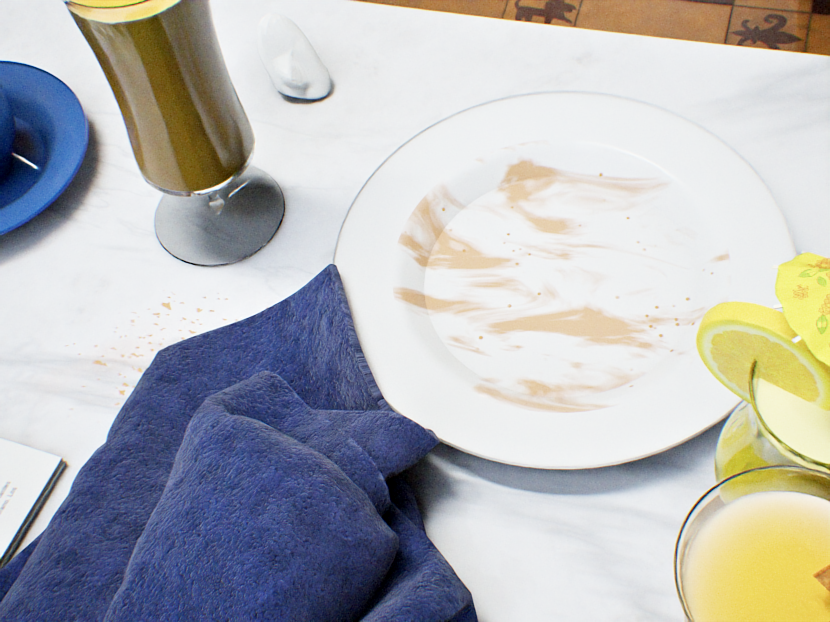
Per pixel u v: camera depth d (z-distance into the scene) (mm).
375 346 561
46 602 490
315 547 460
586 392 553
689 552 350
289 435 526
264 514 466
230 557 457
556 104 631
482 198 619
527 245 601
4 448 563
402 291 581
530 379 560
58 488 557
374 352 559
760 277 564
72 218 643
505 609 507
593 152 618
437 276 596
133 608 463
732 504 357
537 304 582
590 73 667
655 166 607
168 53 510
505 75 672
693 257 588
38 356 597
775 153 625
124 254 627
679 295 578
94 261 626
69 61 707
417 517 519
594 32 683
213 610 451
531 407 540
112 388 583
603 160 617
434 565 489
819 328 370
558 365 563
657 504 527
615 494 531
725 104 646
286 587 447
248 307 602
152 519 490
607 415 533
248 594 448
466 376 556
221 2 723
